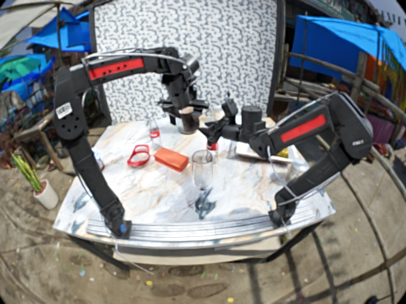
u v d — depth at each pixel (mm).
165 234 419
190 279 885
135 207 510
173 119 762
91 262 872
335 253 841
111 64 218
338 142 204
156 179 618
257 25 676
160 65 307
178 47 757
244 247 880
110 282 777
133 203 523
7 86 1626
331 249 887
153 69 297
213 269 948
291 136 304
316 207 475
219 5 600
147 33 679
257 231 418
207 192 569
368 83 615
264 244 880
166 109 486
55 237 945
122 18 586
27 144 1521
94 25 560
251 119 403
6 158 1546
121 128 960
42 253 739
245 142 455
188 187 588
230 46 768
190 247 419
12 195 1135
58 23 991
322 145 1355
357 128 154
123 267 812
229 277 889
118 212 342
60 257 801
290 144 313
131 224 434
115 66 226
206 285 845
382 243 410
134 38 685
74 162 225
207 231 428
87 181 259
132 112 985
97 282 744
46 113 1641
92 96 2677
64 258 810
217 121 540
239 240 418
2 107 2889
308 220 439
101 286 727
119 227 359
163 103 494
